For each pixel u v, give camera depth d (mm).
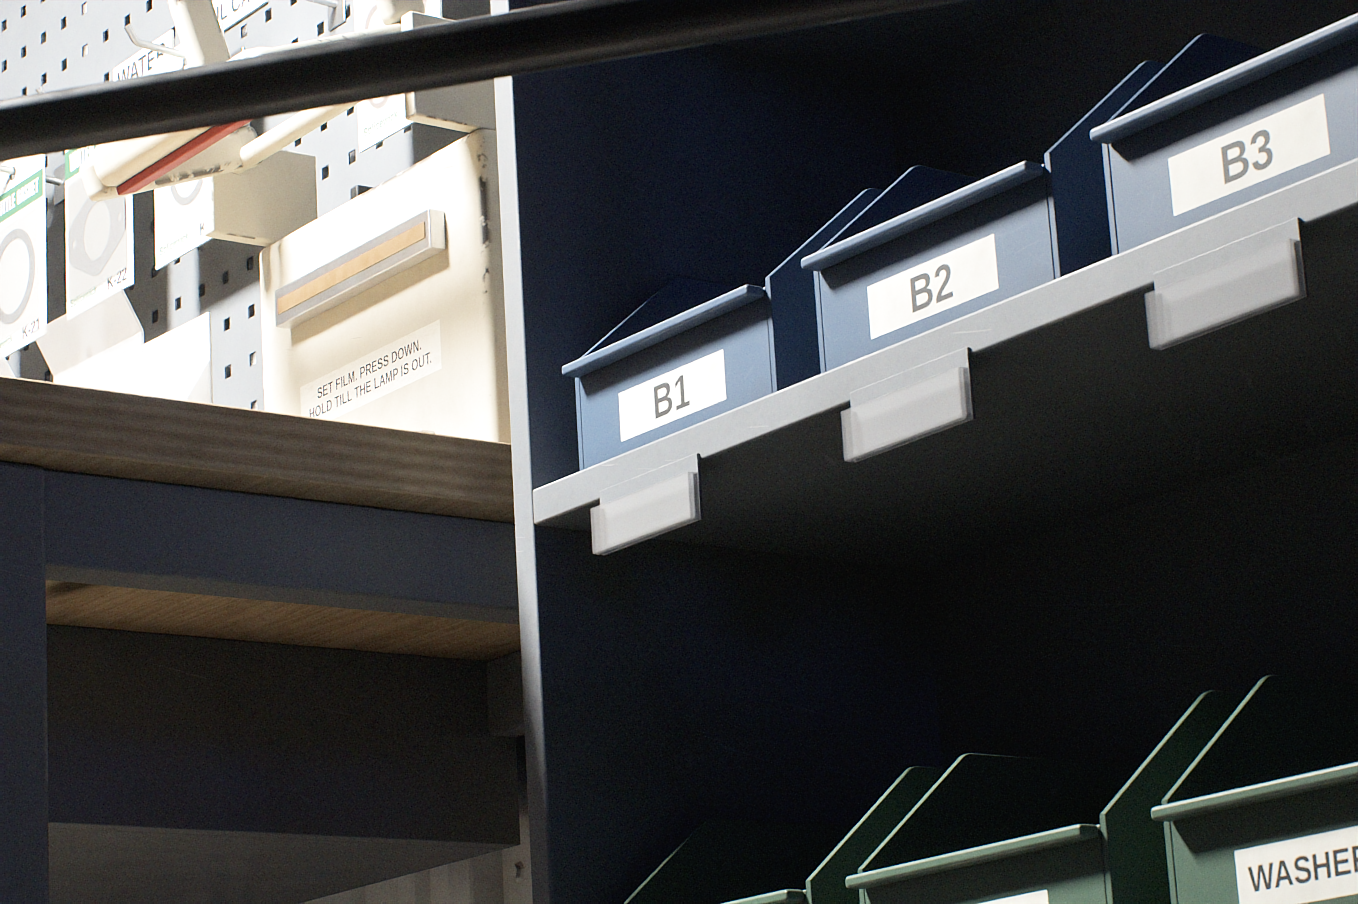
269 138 2132
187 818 2111
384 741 2214
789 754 1884
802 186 1994
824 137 2014
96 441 1716
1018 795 1668
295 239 2153
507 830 2257
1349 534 1725
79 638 2095
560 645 1805
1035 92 1952
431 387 2005
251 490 1800
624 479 1750
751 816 1857
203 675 2142
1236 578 1784
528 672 1801
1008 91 1971
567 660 1805
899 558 1943
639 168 1919
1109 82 1903
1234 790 1395
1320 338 1554
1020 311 1522
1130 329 1521
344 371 2086
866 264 1640
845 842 1643
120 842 2144
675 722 1840
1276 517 1766
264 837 2161
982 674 1934
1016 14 1961
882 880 1567
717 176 1954
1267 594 1765
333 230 2116
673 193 1931
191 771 2121
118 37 2843
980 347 1541
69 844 2140
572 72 1906
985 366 1565
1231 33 1831
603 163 1904
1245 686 1771
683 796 1831
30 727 1683
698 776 1841
